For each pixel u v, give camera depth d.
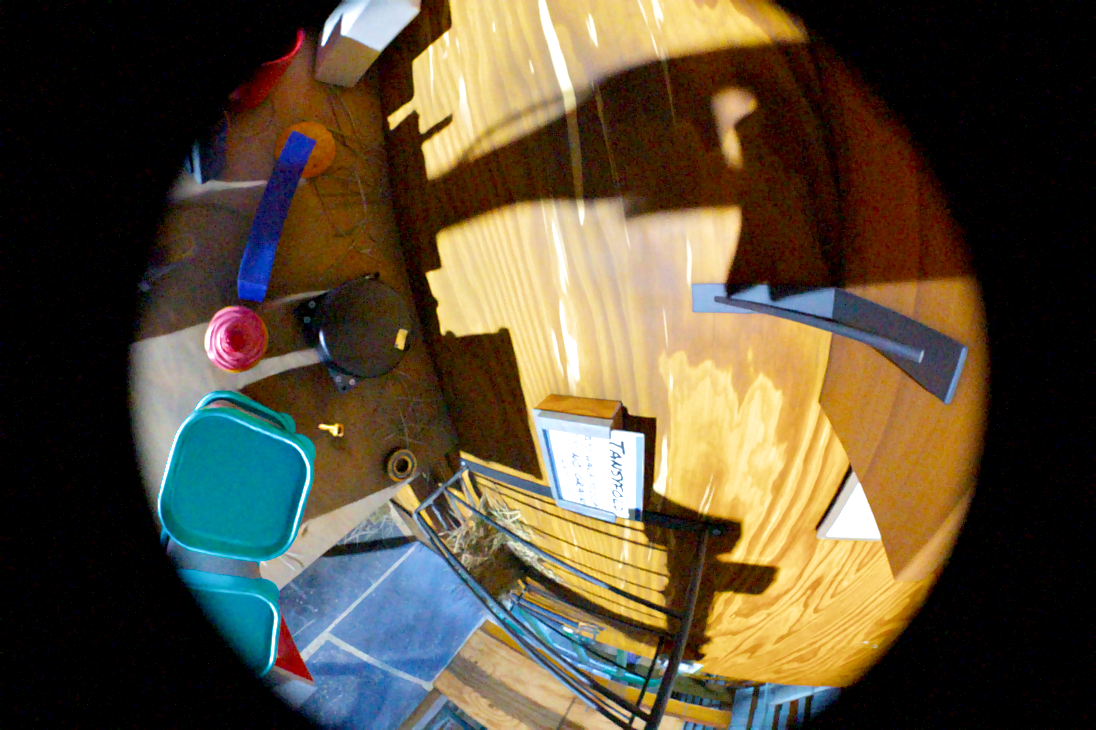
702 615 0.392
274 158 0.166
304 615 0.657
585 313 0.262
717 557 0.311
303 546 0.227
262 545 0.100
